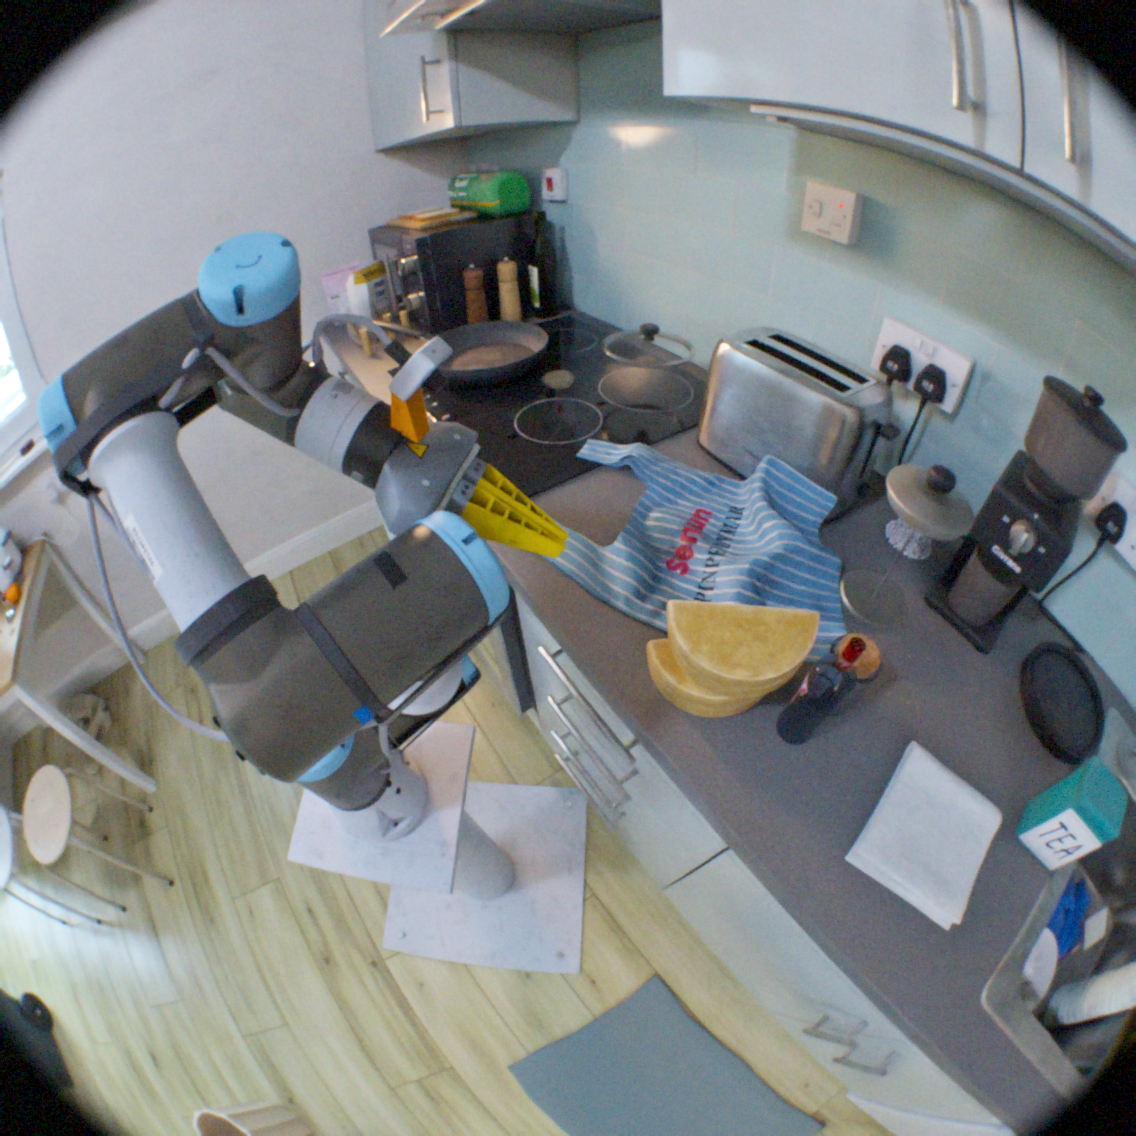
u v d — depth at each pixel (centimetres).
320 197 107.6
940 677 47.5
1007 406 47.6
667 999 88.8
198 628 19.1
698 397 87.0
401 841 51.3
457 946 98.9
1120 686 40.6
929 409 59.3
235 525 160.1
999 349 44.7
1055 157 11.2
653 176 77.6
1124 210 8.2
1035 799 33.7
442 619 25.2
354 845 50.6
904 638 51.5
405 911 104.4
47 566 102.0
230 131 74.4
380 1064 75.0
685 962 95.9
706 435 72.7
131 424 17.7
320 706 21.4
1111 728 37.5
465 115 69.5
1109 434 26.5
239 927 95.7
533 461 74.2
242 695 19.8
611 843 118.3
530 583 59.0
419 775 54.6
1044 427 43.6
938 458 61.6
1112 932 24.5
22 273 51.8
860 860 35.1
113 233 71.1
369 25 66.2
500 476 37.6
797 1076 68.8
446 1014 87.2
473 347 104.4
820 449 56.1
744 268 74.7
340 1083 68.4
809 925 33.5
